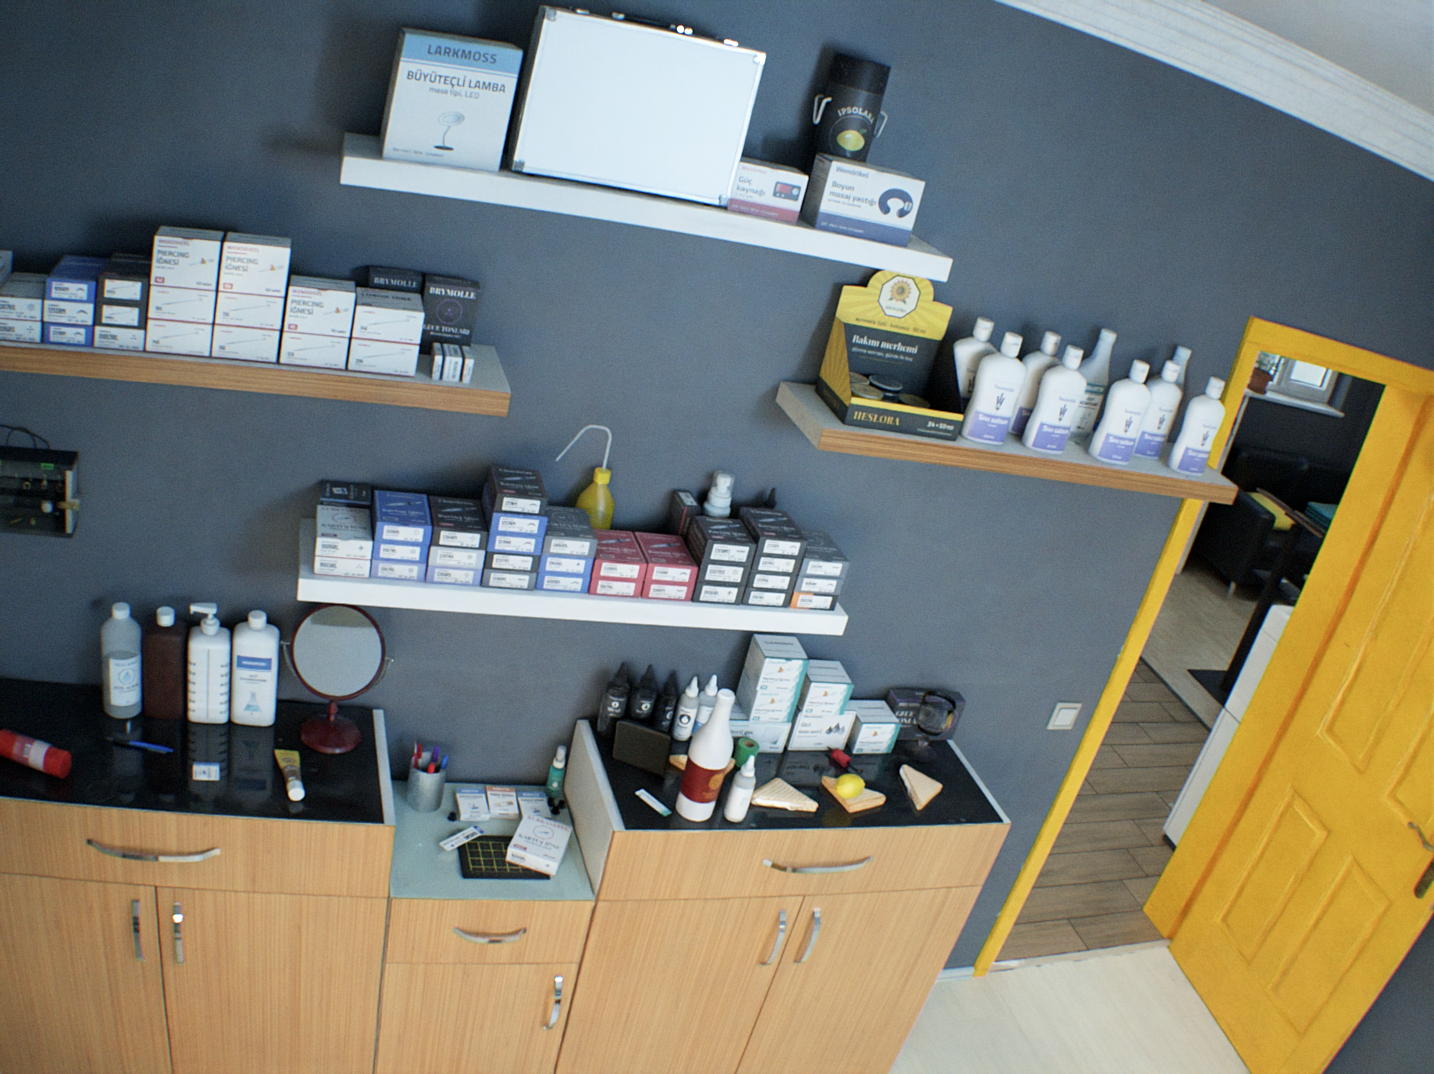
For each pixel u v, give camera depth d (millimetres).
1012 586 2837
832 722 2708
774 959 2588
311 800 2158
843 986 2756
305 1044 2379
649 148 1922
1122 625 3011
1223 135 2423
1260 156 2474
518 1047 2552
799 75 2124
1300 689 3452
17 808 1919
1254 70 2323
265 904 2171
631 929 2461
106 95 1782
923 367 2436
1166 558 2926
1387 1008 2986
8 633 2170
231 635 2324
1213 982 3569
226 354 1856
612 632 2578
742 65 1894
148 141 1844
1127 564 2916
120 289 1750
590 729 2607
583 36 1806
